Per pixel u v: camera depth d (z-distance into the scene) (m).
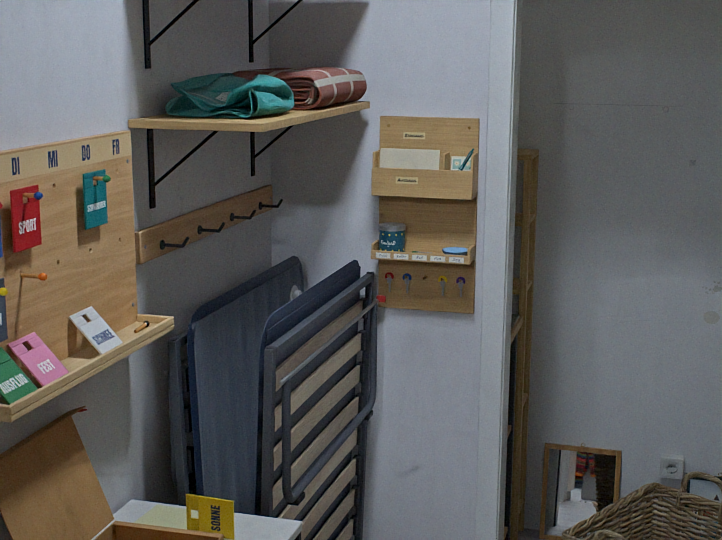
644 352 3.998
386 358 3.146
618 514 3.650
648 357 3.998
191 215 2.582
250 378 2.719
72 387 2.151
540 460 4.187
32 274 1.907
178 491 2.437
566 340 4.067
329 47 3.009
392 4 2.939
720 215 3.831
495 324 3.022
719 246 3.852
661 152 3.842
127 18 2.270
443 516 3.197
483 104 2.927
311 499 2.806
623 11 3.782
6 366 1.841
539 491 4.213
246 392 2.703
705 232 3.856
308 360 2.488
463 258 2.924
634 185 3.889
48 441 2.040
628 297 3.974
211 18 2.672
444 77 2.940
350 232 3.099
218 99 2.398
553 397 4.124
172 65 2.484
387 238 2.979
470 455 3.136
